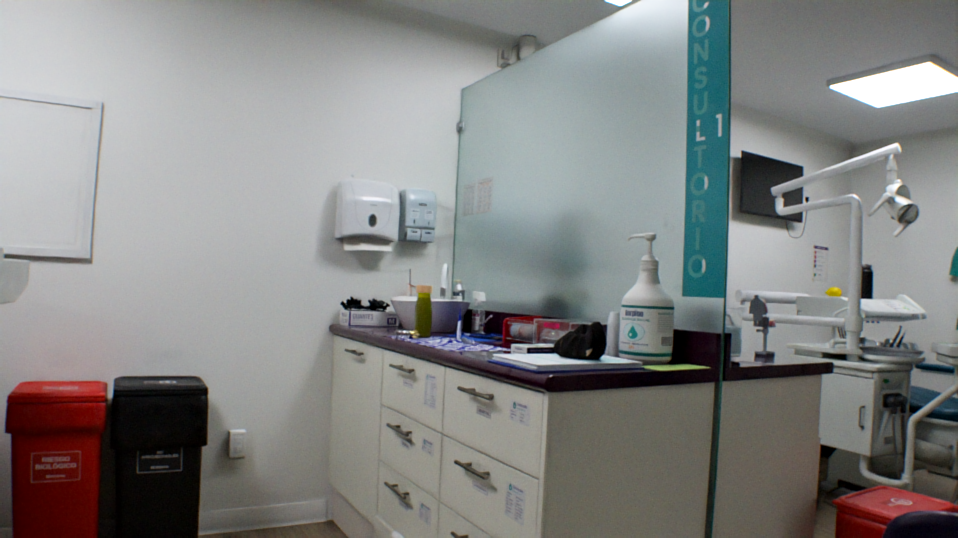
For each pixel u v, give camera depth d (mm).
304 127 2834
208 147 2627
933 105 3907
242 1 2686
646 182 2063
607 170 2233
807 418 2006
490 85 2977
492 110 2948
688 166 1909
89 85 2392
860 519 1817
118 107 2447
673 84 1975
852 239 3194
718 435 1764
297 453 2818
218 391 2650
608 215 2218
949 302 4368
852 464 3521
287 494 2793
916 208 3308
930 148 4529
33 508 2051
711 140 1835
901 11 2678
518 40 3355
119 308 2456
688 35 1925
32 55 2287
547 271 2512
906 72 3287
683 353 1855
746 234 4363
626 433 1602
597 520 1557
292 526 2775
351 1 2914
